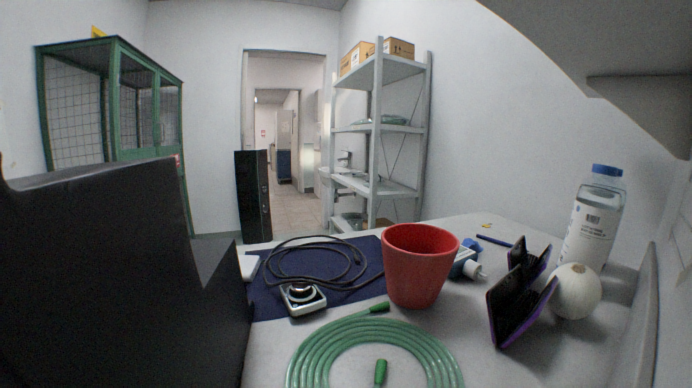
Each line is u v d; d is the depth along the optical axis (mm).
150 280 78
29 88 424
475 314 276
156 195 90
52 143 605
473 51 796
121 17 971
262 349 210
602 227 259
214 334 138
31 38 372
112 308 51
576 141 504
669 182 278
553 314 253
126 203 67
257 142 9226
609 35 157
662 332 95
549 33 209
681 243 127
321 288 332
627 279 294
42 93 486
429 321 269
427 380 185
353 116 2040
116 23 938
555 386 148
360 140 1938
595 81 279
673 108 167
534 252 449
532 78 597
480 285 343
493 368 189
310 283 292
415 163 1272
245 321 222
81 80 751
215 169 2116
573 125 504
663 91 175
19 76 365
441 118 1041
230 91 1977
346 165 2132
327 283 326
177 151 1692
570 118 509
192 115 1866
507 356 201
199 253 184
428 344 232
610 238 257
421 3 1013
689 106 145
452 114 972
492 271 383
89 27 698
